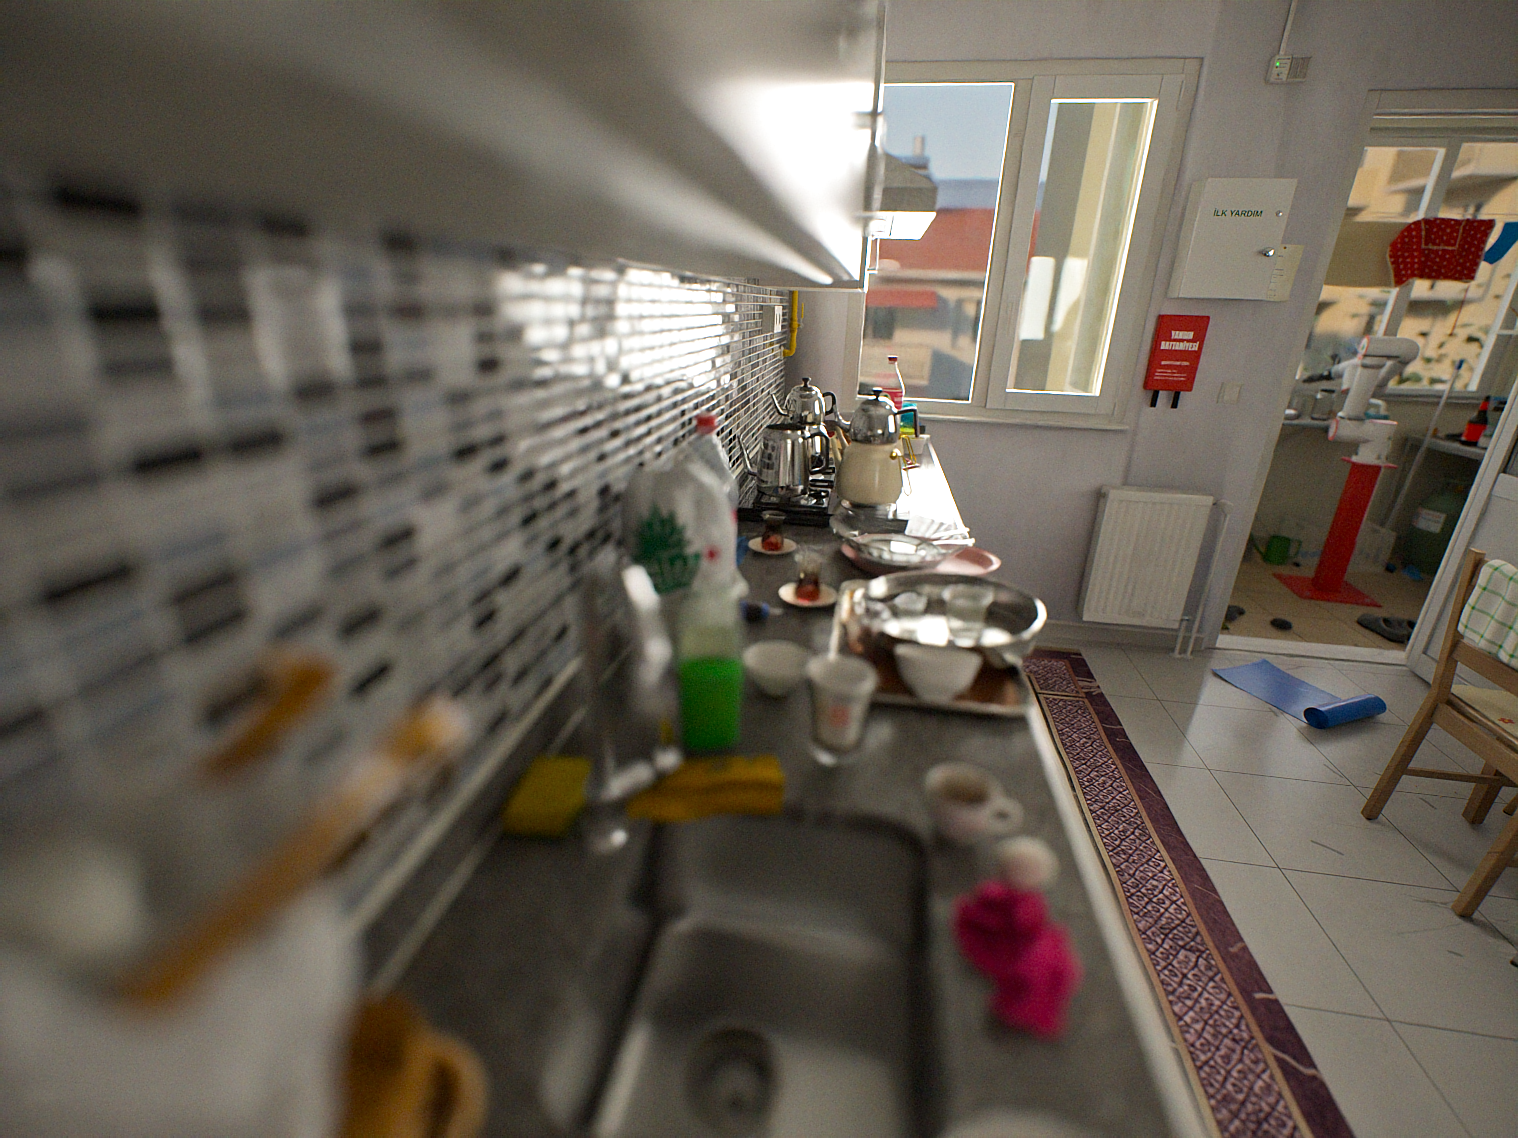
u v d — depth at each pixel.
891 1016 0.767
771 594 1.359
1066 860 0.724
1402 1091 1.392
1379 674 3.046
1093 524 3.091
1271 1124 1.322
